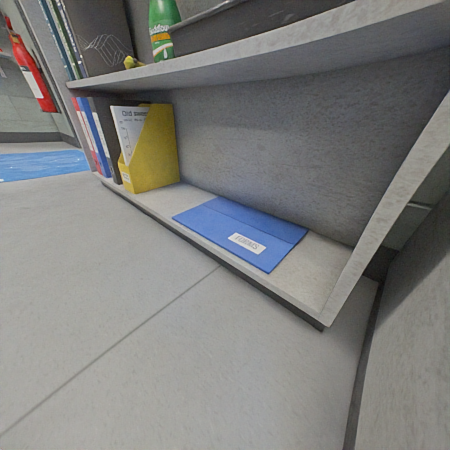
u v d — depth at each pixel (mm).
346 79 355
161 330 355
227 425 254
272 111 464
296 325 366
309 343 338
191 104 638
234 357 318
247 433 248
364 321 376
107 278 464
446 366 135
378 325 293
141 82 518
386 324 265
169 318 376
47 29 729
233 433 248
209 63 304
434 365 145
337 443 246
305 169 462
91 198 877
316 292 339
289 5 215
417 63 302
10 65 1905
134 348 329
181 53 334
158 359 315
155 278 465
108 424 256
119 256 533
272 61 284
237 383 289
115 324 365
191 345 333
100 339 342
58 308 396
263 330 357
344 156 398
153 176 750
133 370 302
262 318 377
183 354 321
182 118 694
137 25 677
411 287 248
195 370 302
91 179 1112
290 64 305
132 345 333
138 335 348
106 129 703
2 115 1964
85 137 901
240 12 248
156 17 409
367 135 363
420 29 205
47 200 852
